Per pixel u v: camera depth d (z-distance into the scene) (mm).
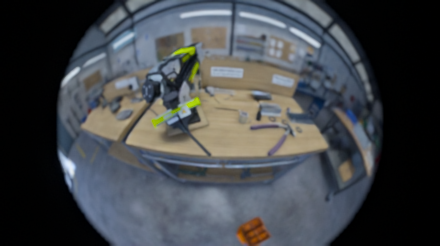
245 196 904
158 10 1270
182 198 852
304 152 356
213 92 721
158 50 2705
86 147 853
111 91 688
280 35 2168
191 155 356
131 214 497
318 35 1385
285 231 467
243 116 450
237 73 673
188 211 746
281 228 520
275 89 742
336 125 1957
